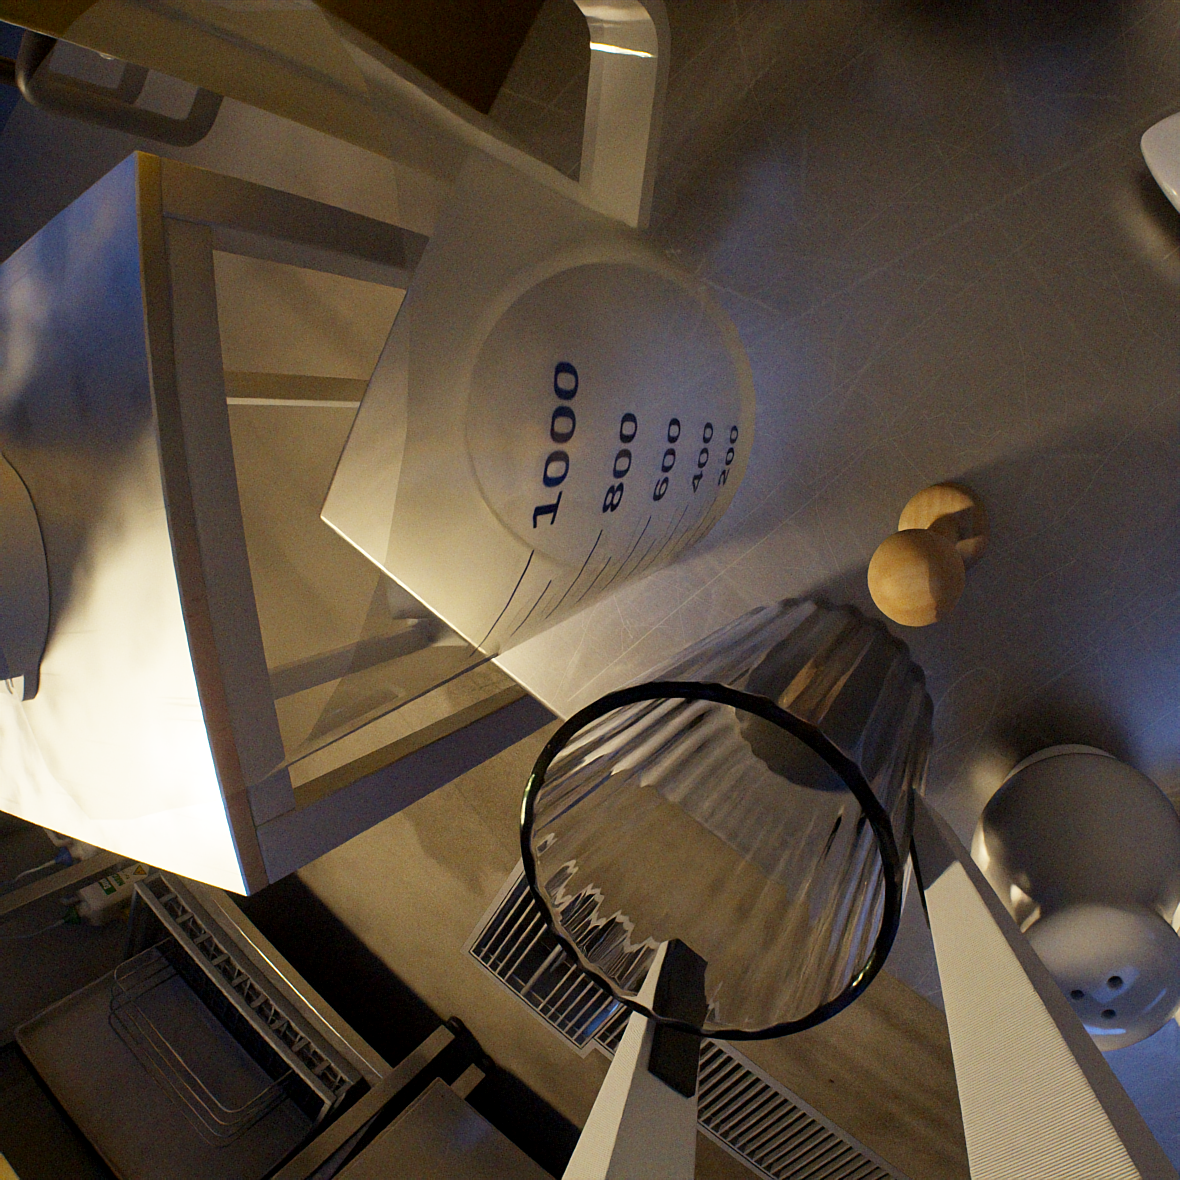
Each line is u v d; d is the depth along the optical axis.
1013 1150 0.060
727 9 0.184
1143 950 0.107
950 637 0.188
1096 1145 0.054
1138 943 0.108
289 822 0.401
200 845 0.385
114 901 1.818
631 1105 0.115
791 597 0.207
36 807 0.496
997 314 0.169
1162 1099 0.173
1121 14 0.140
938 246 0.173
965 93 0.162
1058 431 0.168
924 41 0.163
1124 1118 0.061
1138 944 0.108
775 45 0.180
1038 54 0.151
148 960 1.647
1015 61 0.154
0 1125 1.364
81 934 1.876
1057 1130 0.058
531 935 1.588
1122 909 0.111
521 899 1.397
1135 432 0.159
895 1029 1.092
